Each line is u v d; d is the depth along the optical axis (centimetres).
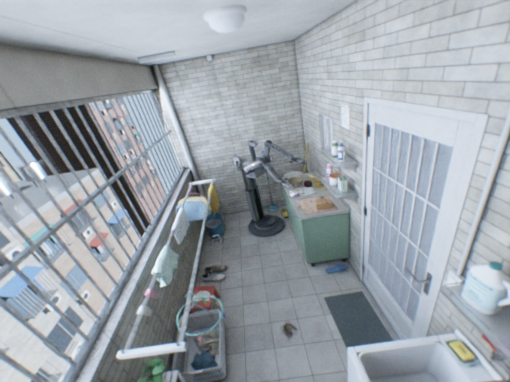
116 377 135.5
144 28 128.1
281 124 360.1
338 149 205.2
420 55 111.3
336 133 236.5
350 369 135.3
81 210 147.8
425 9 103.0
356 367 121.9
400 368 135.7
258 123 357.7
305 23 201.3
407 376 137.5
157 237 219.3
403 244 165.7
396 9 119.7
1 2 71.4
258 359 206.1
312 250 274.5
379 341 203.3
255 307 252.4
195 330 238.9
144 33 138.7
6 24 89.0
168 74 319.5
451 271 119.1
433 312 146.2
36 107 130.6
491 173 88.4
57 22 96.2
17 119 119.6
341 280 265.7
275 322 233.8
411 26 112.7
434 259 135.4
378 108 156.4
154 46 184.2
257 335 225.1
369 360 131.0
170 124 352.1
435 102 108.9
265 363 202.4
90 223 152.9
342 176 224.9
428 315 151.2
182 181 338.5
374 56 146.5
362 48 157.5
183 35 163.1
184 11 111.1
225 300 266.5
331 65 211.8
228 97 337.5
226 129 359.8
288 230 362.7
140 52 199.7
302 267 291.9
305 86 304.6
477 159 94.9
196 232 348.3
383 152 164.4
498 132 84.7
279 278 282.2
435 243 131.5
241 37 215.0
